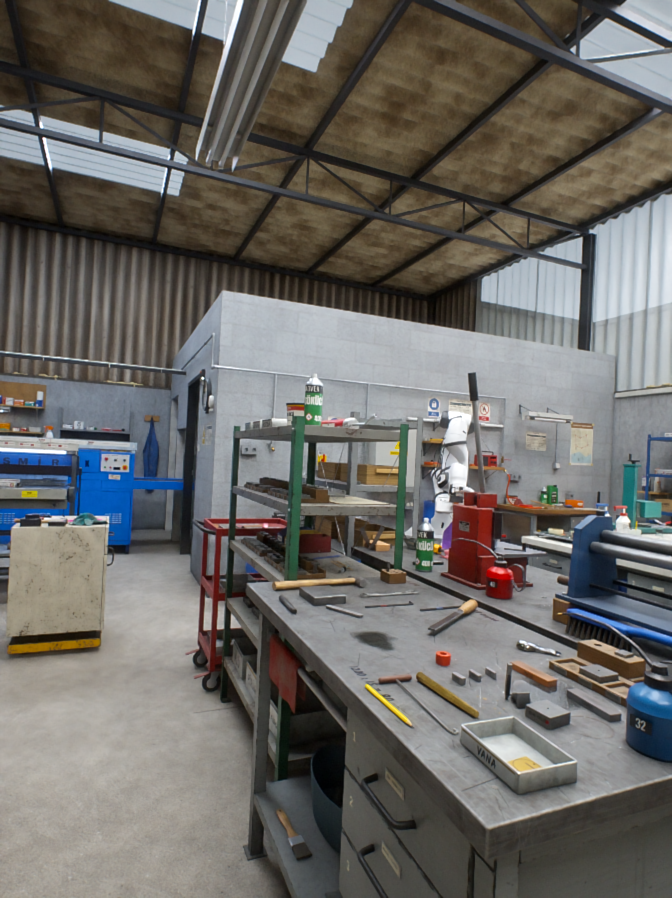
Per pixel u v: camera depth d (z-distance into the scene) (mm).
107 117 5240
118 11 3962
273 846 1469
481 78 4431
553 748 754
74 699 2642
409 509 5364
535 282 7893
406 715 879
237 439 2742
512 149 5427
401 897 845
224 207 7082
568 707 937
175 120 4967
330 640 1220
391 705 898
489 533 1834
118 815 1827
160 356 8392
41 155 5968
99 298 8048
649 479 5855
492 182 6138
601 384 6377
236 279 8809
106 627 3713
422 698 945
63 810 1838
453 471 2743
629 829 811
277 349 4811
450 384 5539
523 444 5924
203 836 1747
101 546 3253
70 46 4323
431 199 6524
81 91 4623
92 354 7982
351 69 4463
